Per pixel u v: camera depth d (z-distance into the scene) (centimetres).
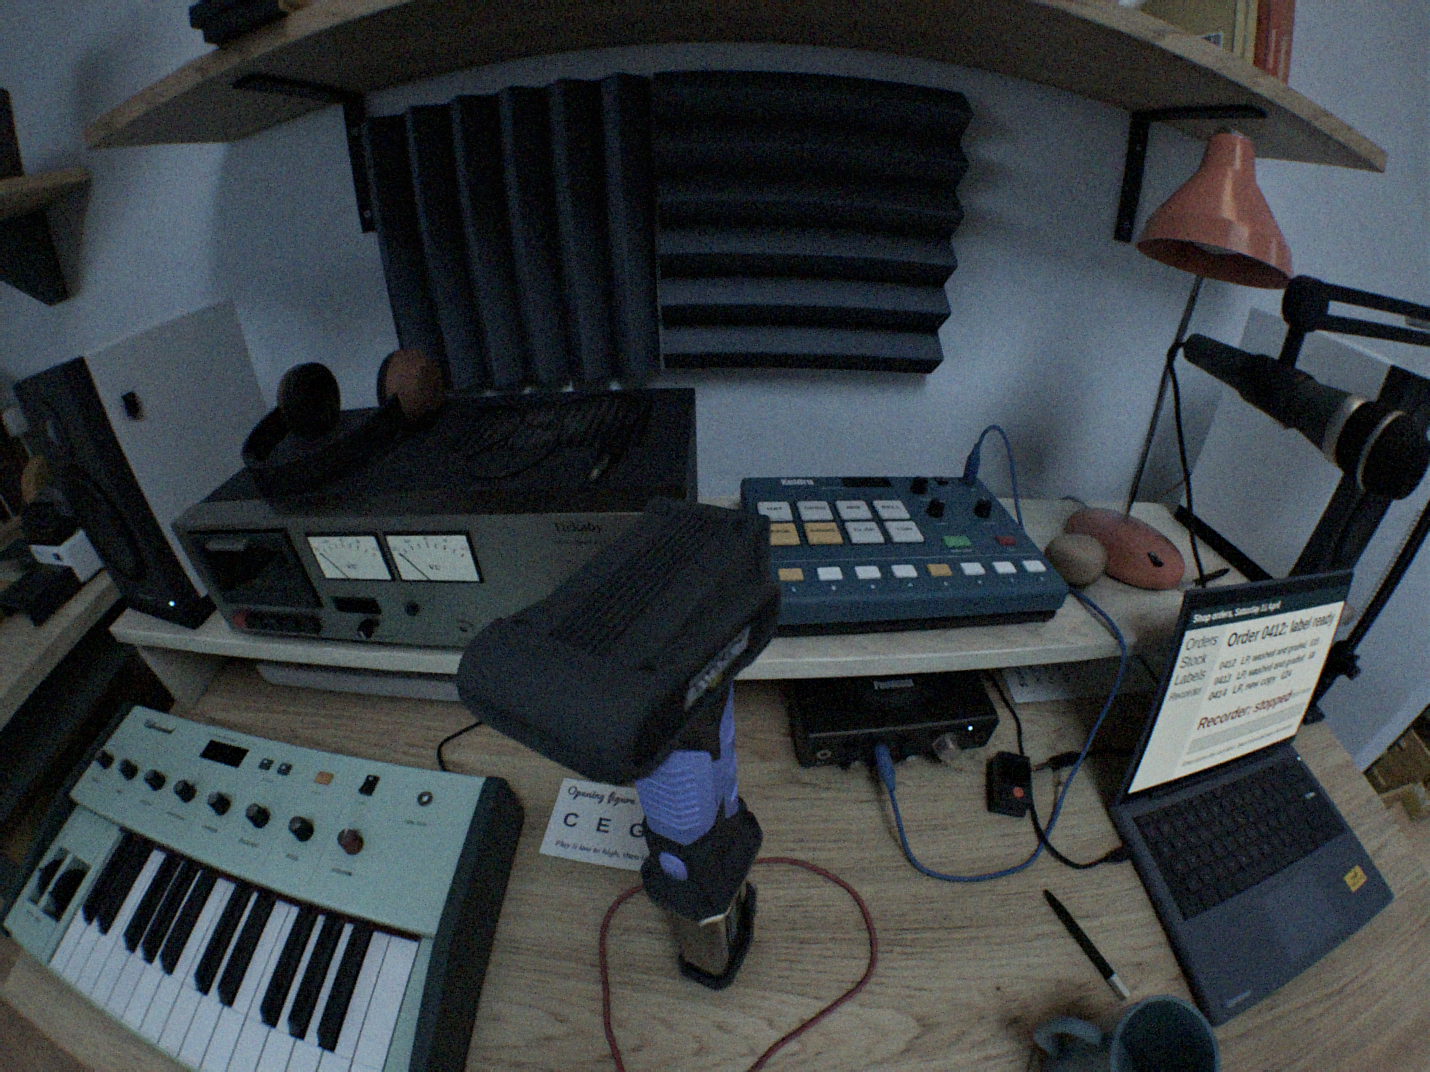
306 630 37.0
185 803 32.7
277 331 52.3
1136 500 65.6
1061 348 53.8
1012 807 40.0
